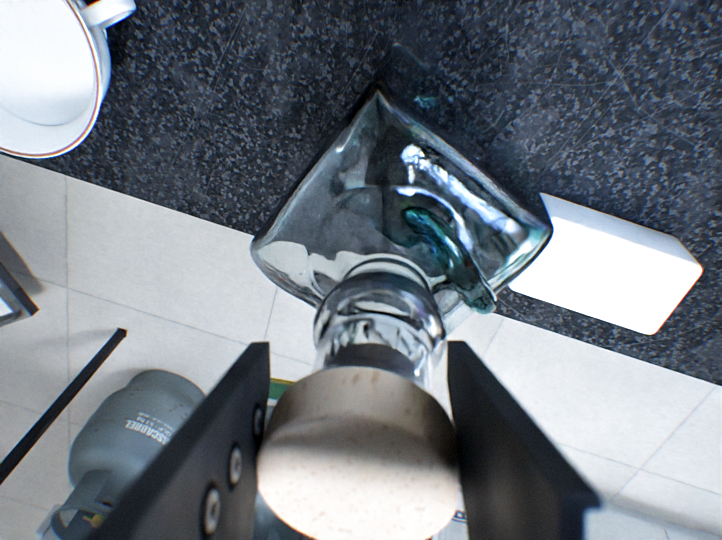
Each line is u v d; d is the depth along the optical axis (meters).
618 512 1.681
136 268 1.498
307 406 0.105
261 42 0.282
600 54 0.262
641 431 1.541
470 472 0.103
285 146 0.309
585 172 0.293
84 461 1.427
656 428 1.527
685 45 0.255
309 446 0.105
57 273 1.548
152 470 0.064
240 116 0.304
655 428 1.528
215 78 0.295
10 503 2.221
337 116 0.296
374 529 0.116
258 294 1.484
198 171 0.326
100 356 1.514
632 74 0.265
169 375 1.673
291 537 1.474
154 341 1.632
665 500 1.670
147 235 1.435
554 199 0.293
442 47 0.271
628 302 0.285
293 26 0.275
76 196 1.404
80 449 1.440
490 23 0.262
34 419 1.911
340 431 0.102
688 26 0.251
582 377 1.472
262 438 0.119
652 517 1.704
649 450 1.574
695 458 1.564
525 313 0.344
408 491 0.108
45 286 1.580
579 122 0.280
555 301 0.291
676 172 0.286
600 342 0.348
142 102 0.308
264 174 0.320
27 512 2.239
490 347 1.464
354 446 0.104
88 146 0.327
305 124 0.301
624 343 0.345
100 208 1.412
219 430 0.082
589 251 0.273
